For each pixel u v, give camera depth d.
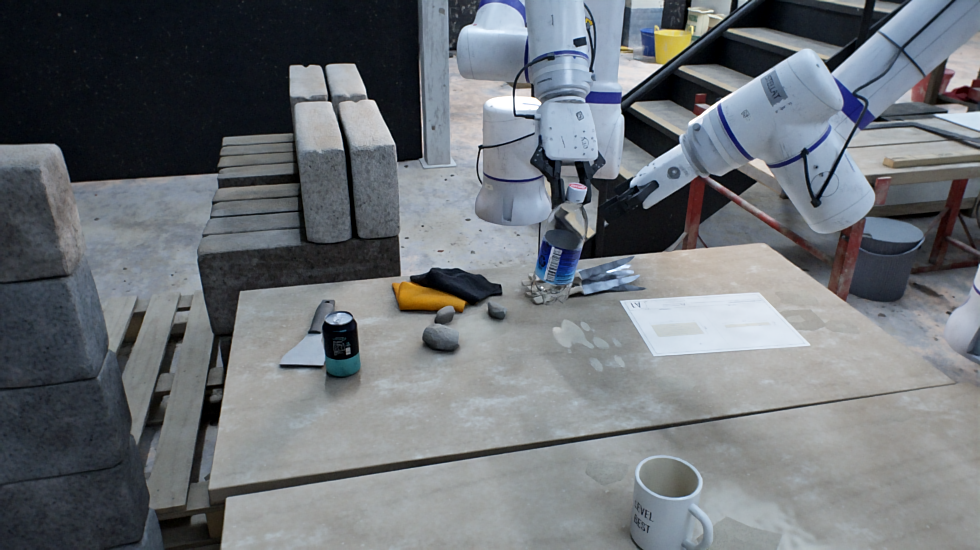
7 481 1.482
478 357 1.320
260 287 1.677
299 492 1.015
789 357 1.329
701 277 1.613
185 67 4.221
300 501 0.999
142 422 2.124
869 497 1.016
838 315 1.468
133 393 2.248
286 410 1.178
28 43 3.989
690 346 1.357
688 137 1.109
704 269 1.649
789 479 1.046
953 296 3.156
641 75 7.248
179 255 3.469
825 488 1.031
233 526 0.959
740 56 3.766
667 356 1.328
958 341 1.341
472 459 1.077
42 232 1.291
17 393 1.408
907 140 2.259
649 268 1.651
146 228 3.752
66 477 1.513
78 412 1.455
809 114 1.014
